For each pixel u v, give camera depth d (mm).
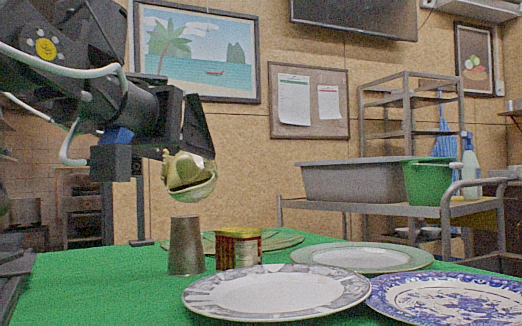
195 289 577
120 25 419
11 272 654
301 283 624
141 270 791
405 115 2130
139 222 1082
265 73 2217
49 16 4375
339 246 867
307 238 1106
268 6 2240
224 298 571
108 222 1826
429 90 2783
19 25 320
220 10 2087
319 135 2346
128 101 425
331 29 2305
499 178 1439
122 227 1856
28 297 633
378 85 2578
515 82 3075
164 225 1942
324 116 2358
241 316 453
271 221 2201
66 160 392
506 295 532
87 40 369
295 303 530
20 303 603
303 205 1678
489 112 3064
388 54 2626
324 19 2254
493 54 3076
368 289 521
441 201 1226
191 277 724
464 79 2935
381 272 632
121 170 425
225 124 2101
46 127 5595
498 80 3093
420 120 2735
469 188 1498
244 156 2143
